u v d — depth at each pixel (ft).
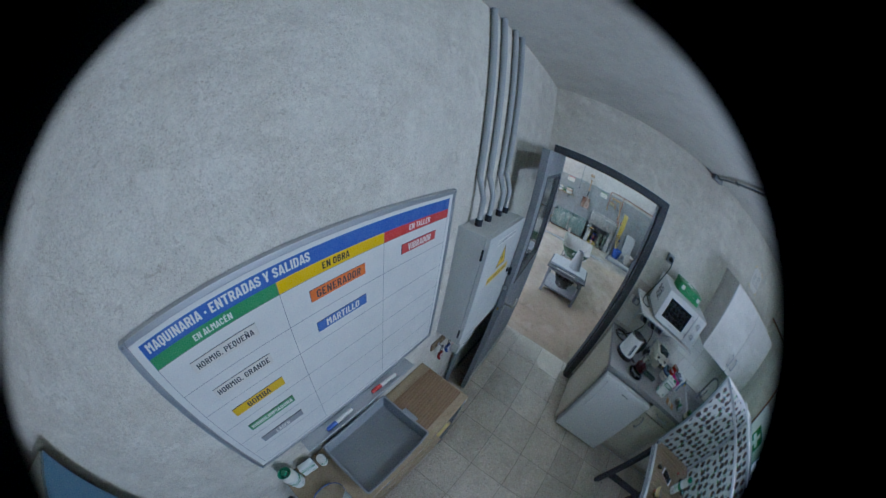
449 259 3.384
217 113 0.722
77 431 0.518
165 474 1.345
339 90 1.088
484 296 3.915
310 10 0.552
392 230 2.138
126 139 0.423
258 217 1.251
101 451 0.719
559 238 16.568
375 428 3.784
